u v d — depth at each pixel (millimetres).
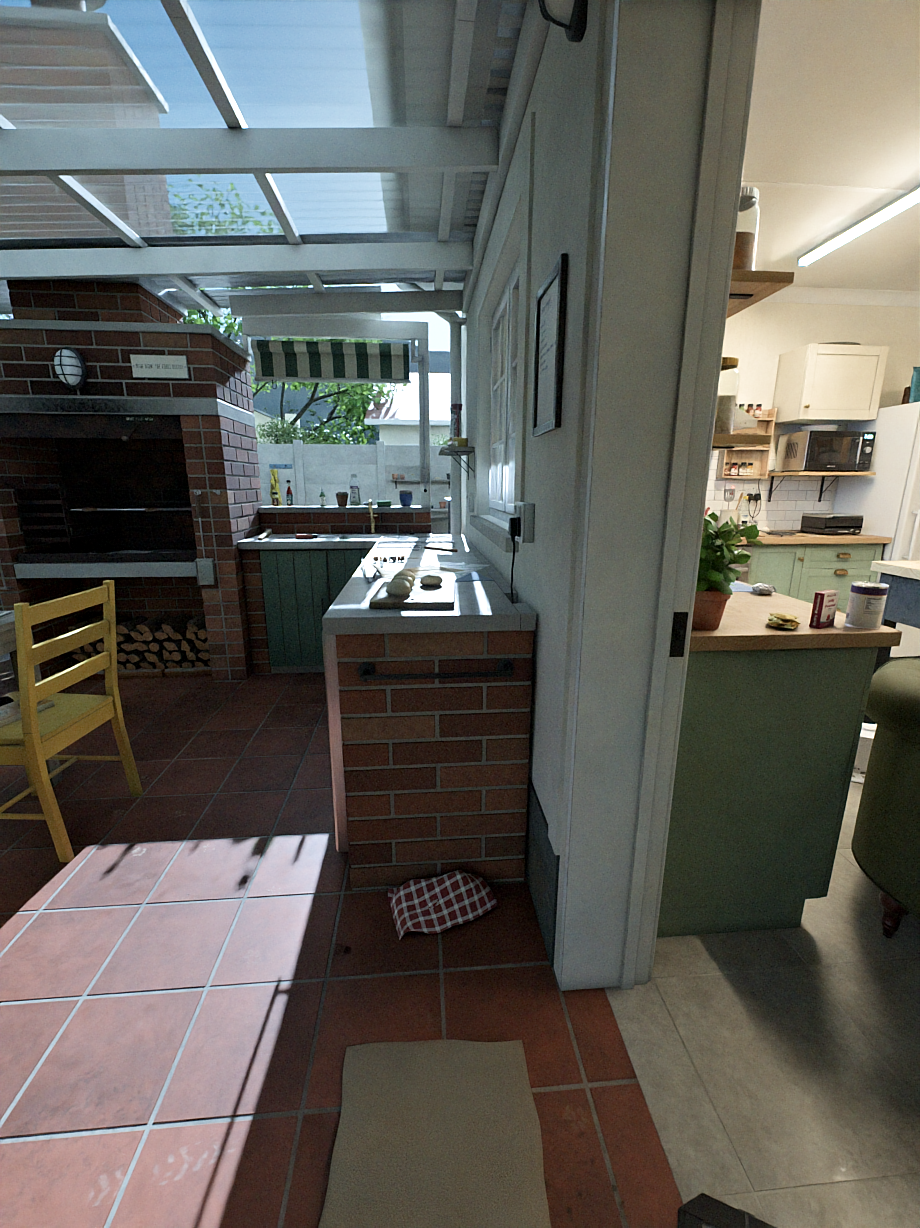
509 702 1546
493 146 1811
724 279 957
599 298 959
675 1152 1015
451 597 1580
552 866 1363
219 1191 958
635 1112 1080
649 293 952
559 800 1278
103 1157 1005
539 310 1383
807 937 1498
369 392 12841
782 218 2745
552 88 1251
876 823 1480
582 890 1265
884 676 1472
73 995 1323
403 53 1600
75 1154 1010
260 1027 1246
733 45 869
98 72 1558
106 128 1709
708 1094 1113
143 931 1513
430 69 1610
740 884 1472
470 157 1813
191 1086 1124
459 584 1893
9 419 2950
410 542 2976
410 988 1344
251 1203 942
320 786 2239
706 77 877
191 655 3595
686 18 855
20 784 2248
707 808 1400
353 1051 1184
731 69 878
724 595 1267
